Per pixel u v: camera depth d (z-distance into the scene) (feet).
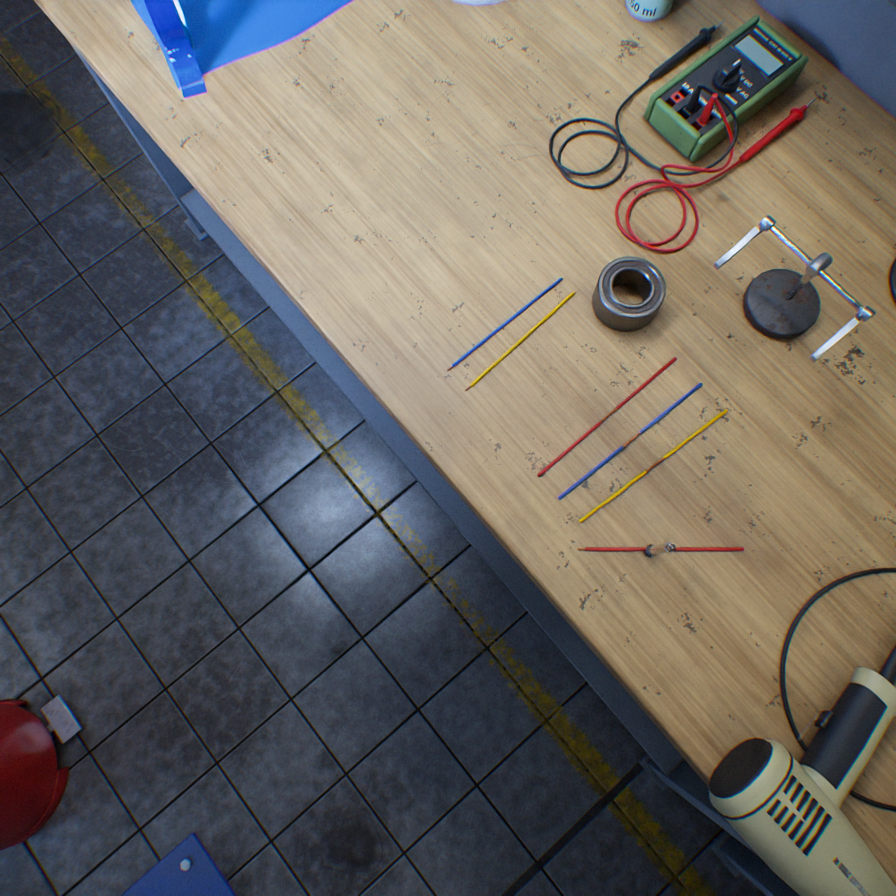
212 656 5.111
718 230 2.631
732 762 2.089
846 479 2.388
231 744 4.960
